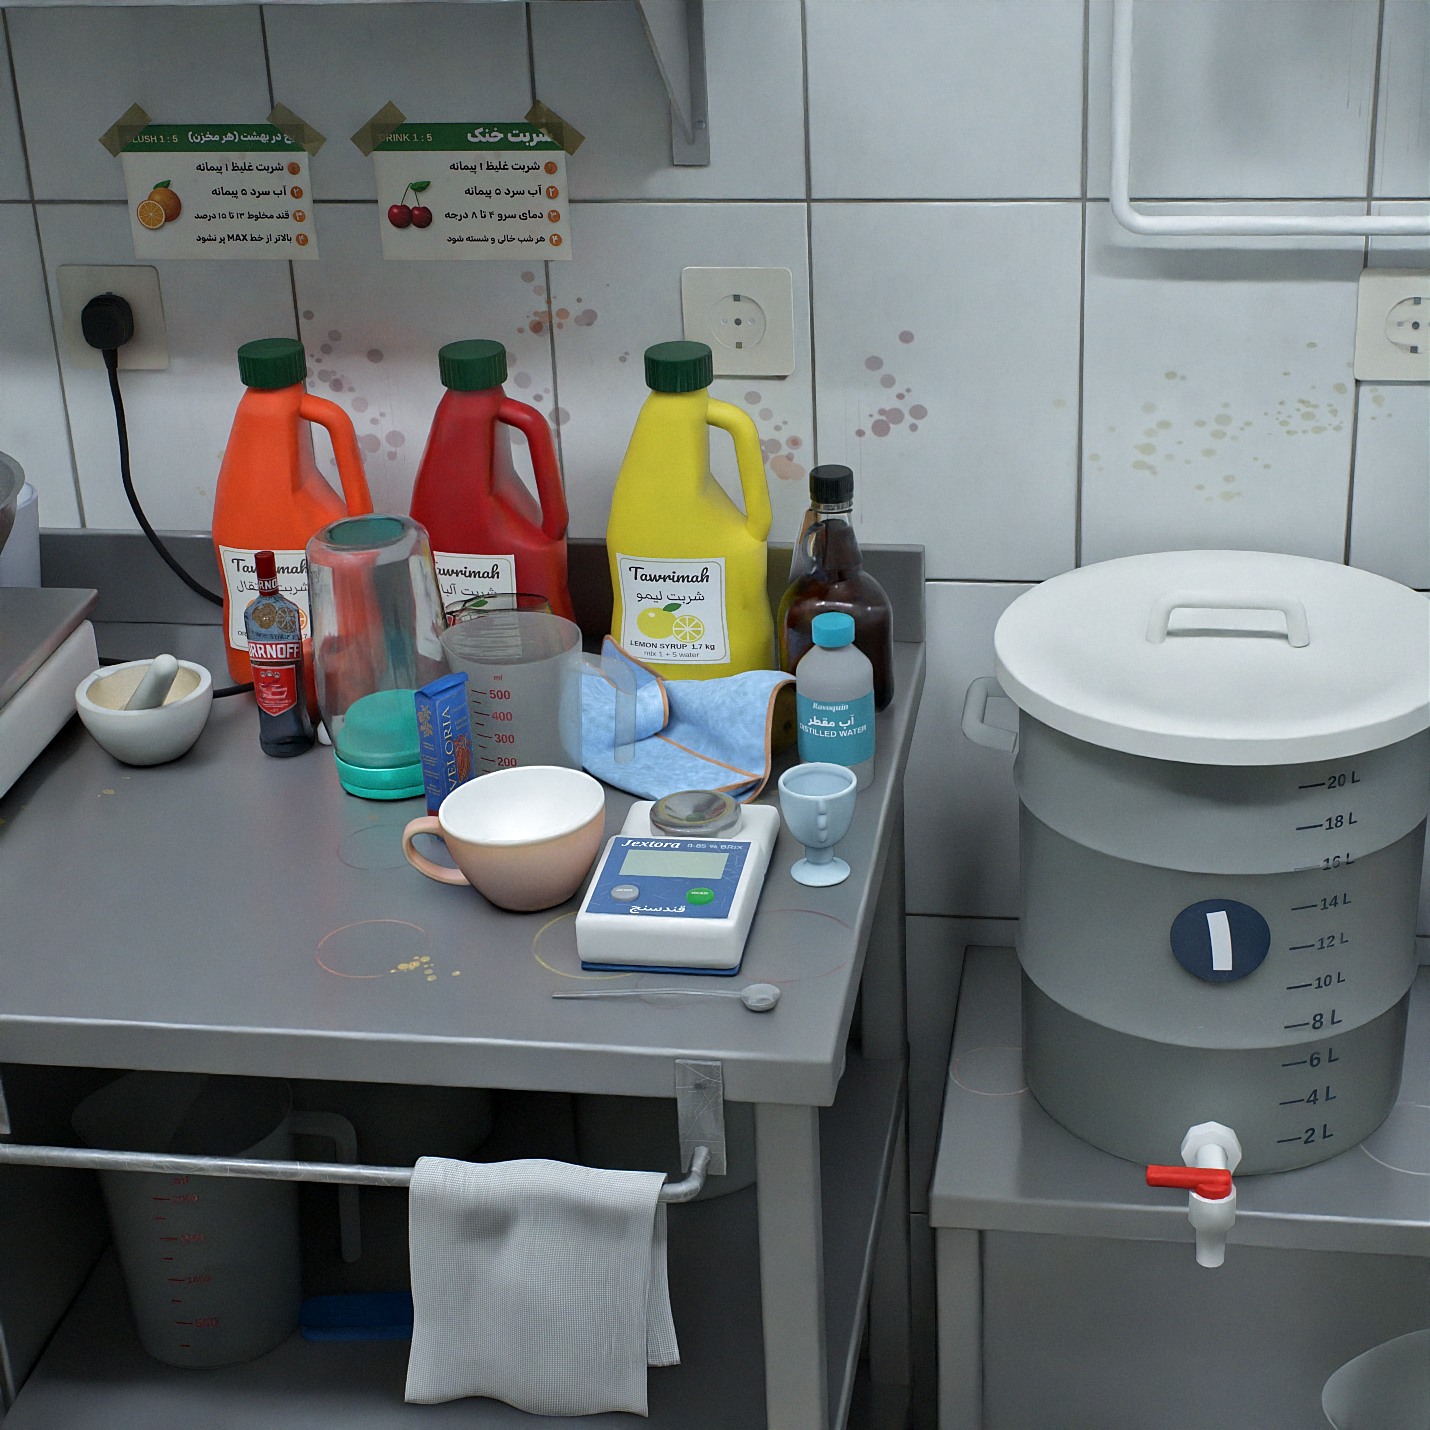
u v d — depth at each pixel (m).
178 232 2.076
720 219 2.005
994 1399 2.057
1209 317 1.977
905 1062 2.232
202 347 2.117
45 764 1.987
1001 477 2.057
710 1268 1.989
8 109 2.057
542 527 2.023
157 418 2.150
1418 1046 2.072
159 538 2.185
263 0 1.768
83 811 1.915
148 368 2.128
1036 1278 2.001
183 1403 1.877
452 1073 1.628
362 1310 1.943
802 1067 1.586
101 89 2.038
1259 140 1.916
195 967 1.709
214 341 2.113
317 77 2.007
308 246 2.064
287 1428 1.849
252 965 1.708
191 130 2.039
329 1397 1.876
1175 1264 1.976
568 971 1.684
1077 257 1.974
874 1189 2.070
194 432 2.150
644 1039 1.608
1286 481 2.022
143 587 2.207
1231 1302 1.983
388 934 1.736
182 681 2.012
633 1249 1.594
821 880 1.769
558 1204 1.591
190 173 2.054
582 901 1.764
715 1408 1.848
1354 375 1.975
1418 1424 2.003
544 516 2.015
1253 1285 1.973
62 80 2.040
